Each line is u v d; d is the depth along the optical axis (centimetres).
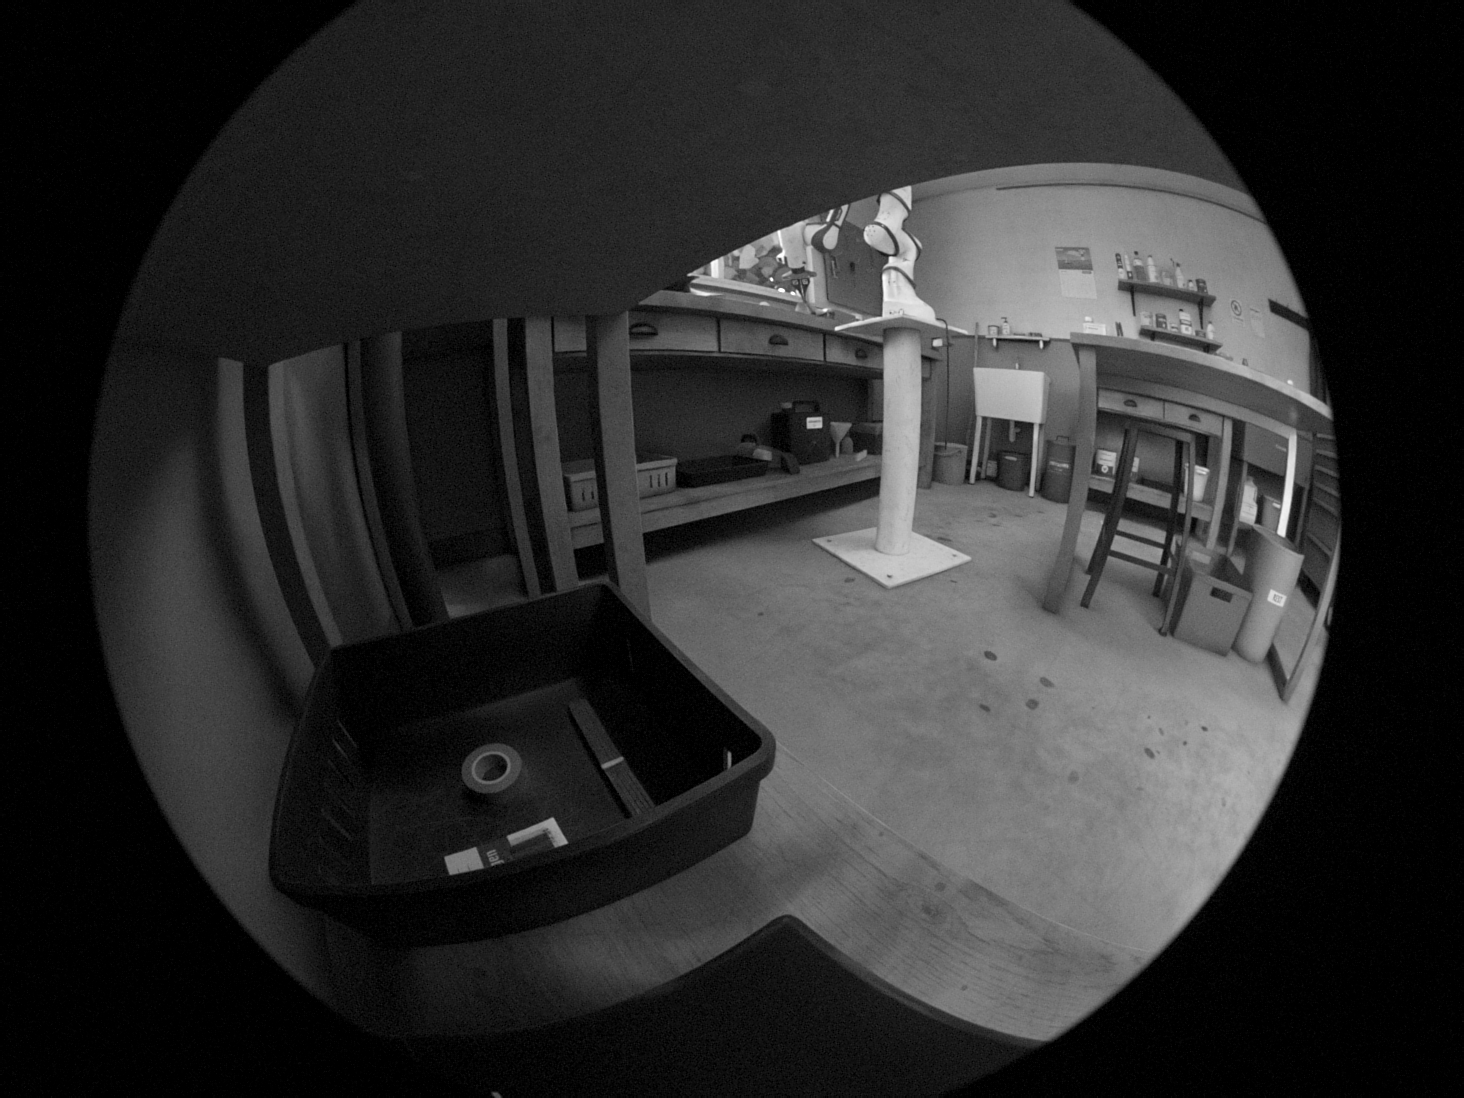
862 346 161.5
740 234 20.6
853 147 10.1
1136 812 19.8
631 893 17.6
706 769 28.9
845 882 18.1
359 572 60.1
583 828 23.1
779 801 26.5
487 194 11.5
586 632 42.5
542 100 6.5
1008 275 200.2
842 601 105.0
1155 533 121.1
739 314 114.7
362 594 59.1
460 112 5.6
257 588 22.1
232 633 15.1
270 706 17.9
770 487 147.8
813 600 106.9
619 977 11.0
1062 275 162.4
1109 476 153.2
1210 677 30.1
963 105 5.6
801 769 29.7
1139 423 60.1
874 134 8.9
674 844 18.1
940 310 261.1
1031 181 143.8
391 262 14.2
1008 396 199.4
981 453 265.2
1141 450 147.7
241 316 8.4
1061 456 180.8
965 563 121.0
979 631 82.1
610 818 24.4
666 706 33.6
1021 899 19.6
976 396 220.0
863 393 252.7
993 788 40.0
